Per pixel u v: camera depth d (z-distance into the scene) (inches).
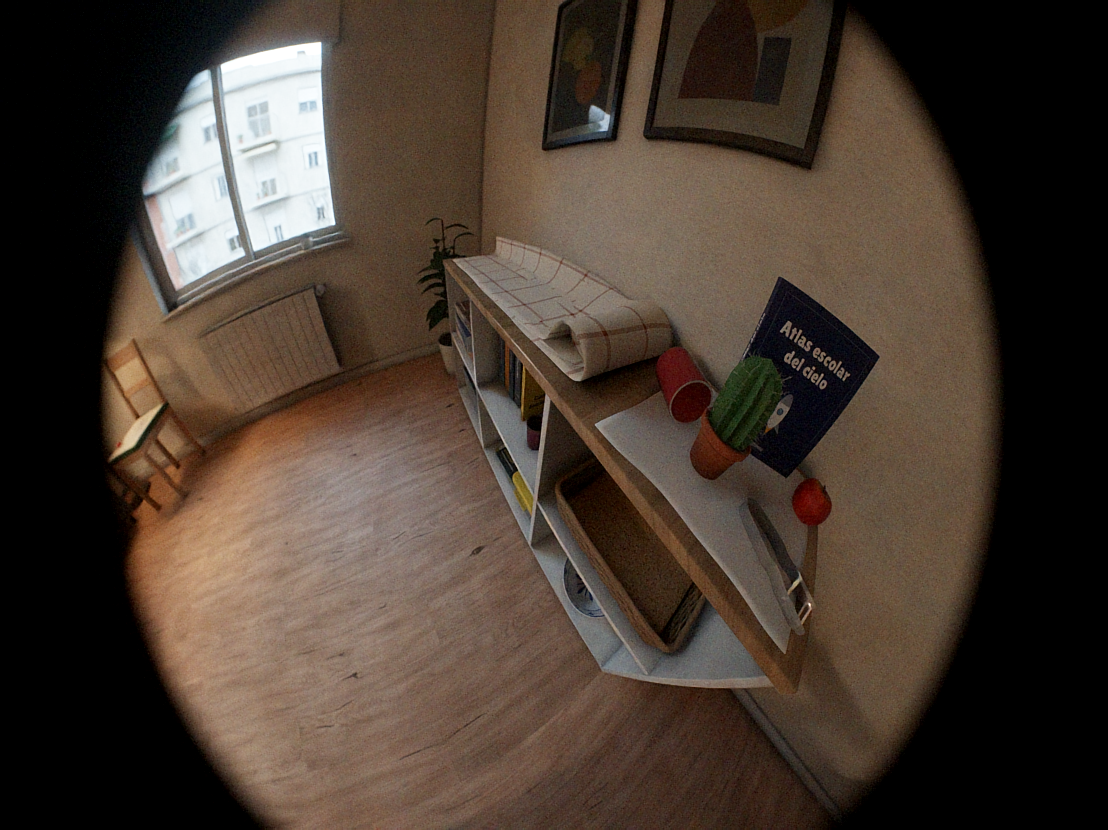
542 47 19.48
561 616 28.91
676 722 18.24
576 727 18.59
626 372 17.23
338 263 38.61
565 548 20.89
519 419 31.88
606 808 11.13
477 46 26.57
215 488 20.51
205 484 19.27
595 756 15.97
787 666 4.36
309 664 14.43
